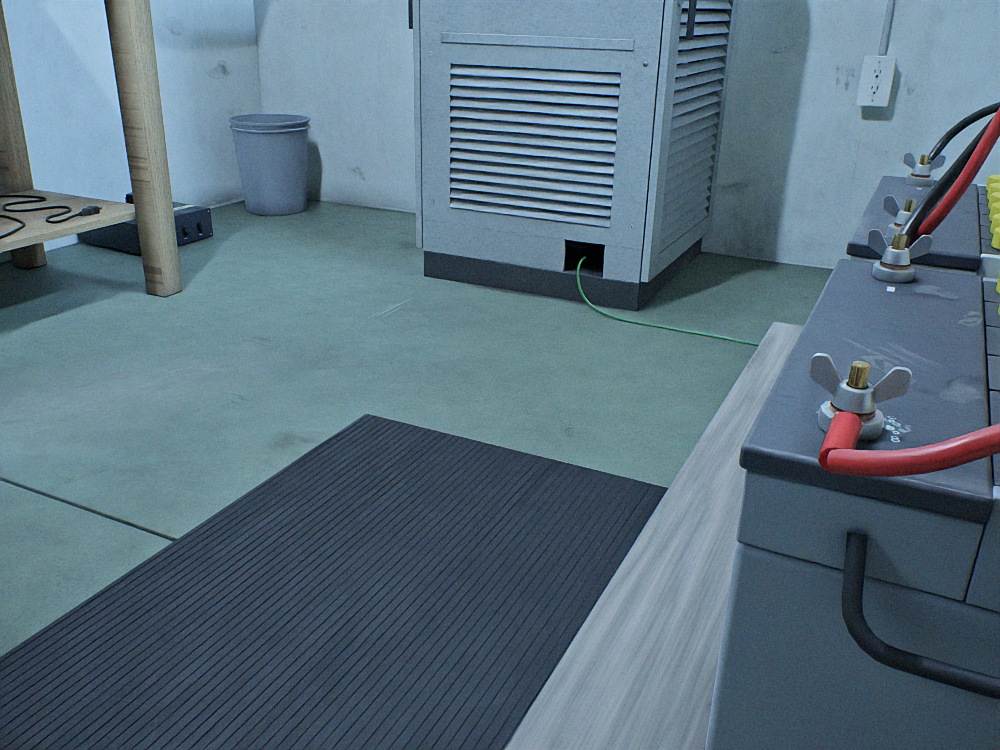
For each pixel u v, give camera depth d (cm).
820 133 235.2
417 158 220.0
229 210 297.8
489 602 105.7
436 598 106.2
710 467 76.1
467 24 202.3
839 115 231.7
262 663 95.3
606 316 204.6
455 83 208.3
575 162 202.9
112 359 174.6
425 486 130.9
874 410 37.2
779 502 37.0
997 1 208.4
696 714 49.5
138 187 201.9
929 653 36.3
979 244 69.0
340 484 130.9
